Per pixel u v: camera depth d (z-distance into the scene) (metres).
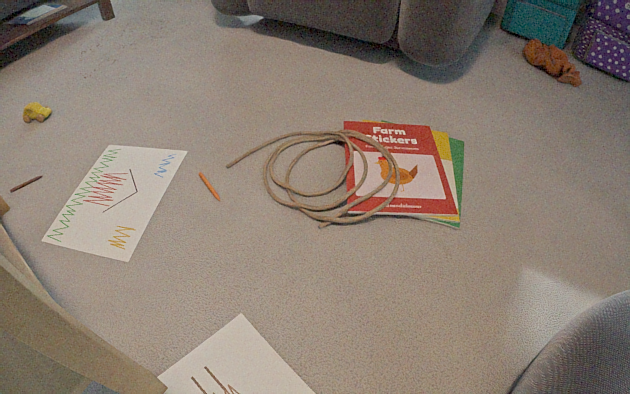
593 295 0.469
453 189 0.617
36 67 1.073
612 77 1.079
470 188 0.636
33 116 0.796
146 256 0.529
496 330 0.444
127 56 1.055
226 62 0.983
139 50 1.084
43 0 1.960
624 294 0.304
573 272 0.502
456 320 0.458
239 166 0.672
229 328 0.453
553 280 0.494
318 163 0.678
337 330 0.454
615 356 0.247
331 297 0.488
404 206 0.581
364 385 0.402
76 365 0.236
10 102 0.901
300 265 0.524
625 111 0.895
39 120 0.796
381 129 0.727
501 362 0.411
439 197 0.595
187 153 0.699
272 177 0.641
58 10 1.223
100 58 1.064
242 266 0.521
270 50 1.036
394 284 0.501
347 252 0.540
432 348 0.432
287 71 0.937
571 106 0.878
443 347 0.432
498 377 0.398
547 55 1.030
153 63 1.002
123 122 0.783
